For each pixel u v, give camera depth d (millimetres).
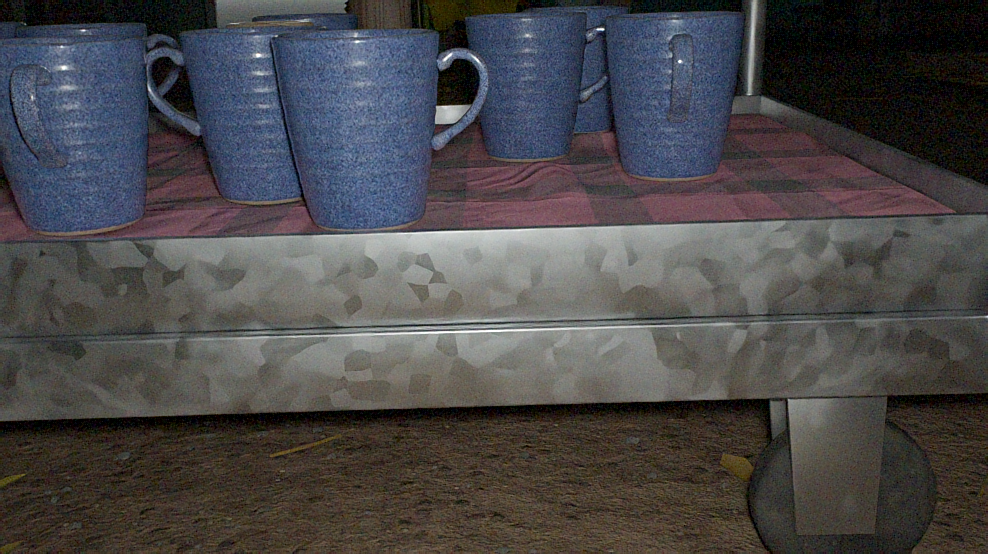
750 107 938
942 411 758
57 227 543
